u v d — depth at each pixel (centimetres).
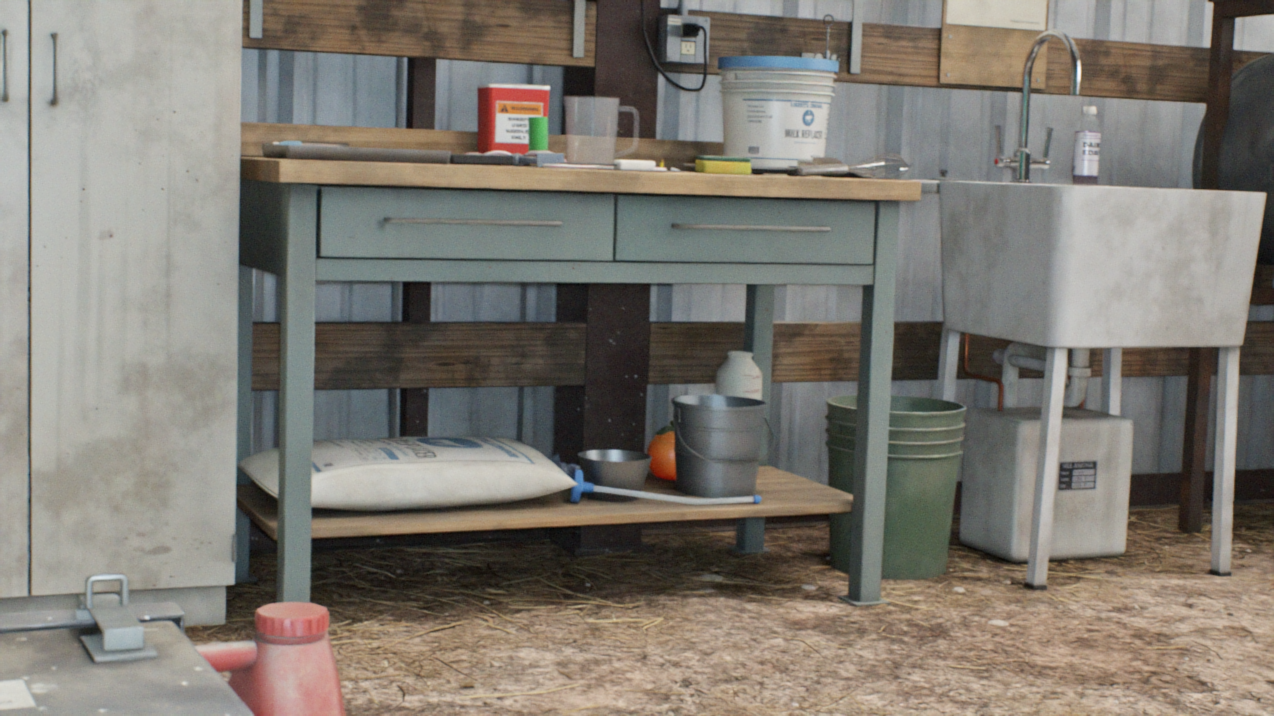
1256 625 373.4
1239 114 455.1
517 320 428.2
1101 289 393.9
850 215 368.0
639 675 320.8
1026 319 400.2
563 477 362.9
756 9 443.5
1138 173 494.0
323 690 168.6
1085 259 391.0
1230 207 403.9
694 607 370.3
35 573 326.4
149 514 333.1
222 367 335.4
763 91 391.1
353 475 346.6
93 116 321.6
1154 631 365.4
